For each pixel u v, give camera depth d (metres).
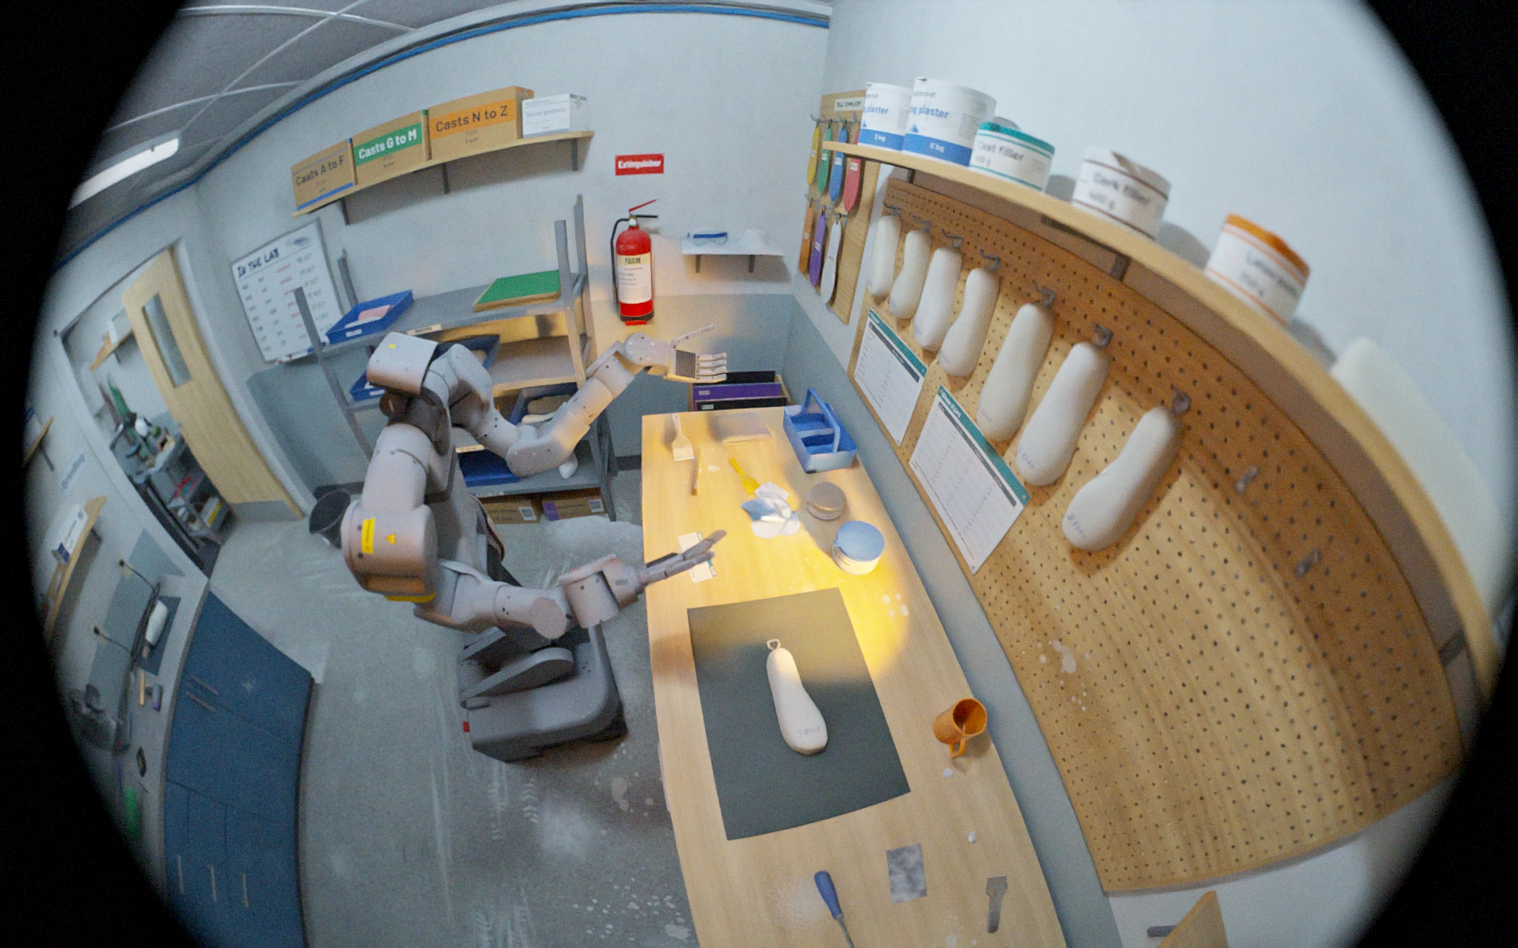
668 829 1.150
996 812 0.603
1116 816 0.380
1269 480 0.249
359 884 0.543
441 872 0.769
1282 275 0.150
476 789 1.079
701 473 1.218
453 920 0.634
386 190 1.024
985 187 0.411
